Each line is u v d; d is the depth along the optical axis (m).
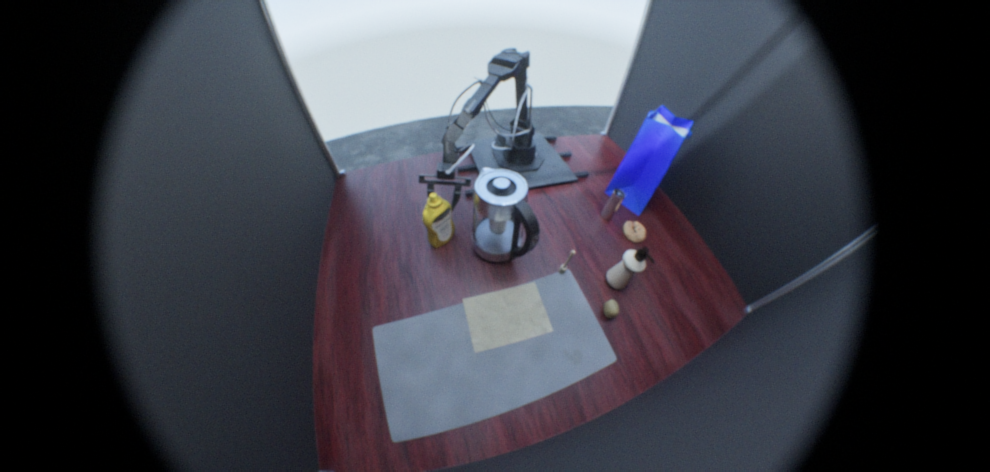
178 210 0.218
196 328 0.217
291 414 0.356
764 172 0.458
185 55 0.193
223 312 0.281
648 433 0.244
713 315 0.564
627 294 0.627
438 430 0.431
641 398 0.419
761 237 0.504
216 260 0.289
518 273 0.675
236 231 0.350
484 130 2.623
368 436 0.414
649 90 0.807
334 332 0.559
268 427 0.283
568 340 0.553
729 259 0.635
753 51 0.360
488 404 0.468
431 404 0.465
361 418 0.437
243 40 0.336
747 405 0.156
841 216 0.252
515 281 0.660
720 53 0.461
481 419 0.448
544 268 0.684
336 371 0.498
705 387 0.280
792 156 0.360
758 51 0.346
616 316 0.589
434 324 0.581
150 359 0.130
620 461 0.207
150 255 0.163
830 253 0.289
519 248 0.622
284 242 0.515
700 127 0.642
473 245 0.696
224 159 0.326
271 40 0.449
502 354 0.537
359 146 2.489
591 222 0.790
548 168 0.925
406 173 0.947
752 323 0.420
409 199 0.854
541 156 0.960
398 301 0.621
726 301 0.587
